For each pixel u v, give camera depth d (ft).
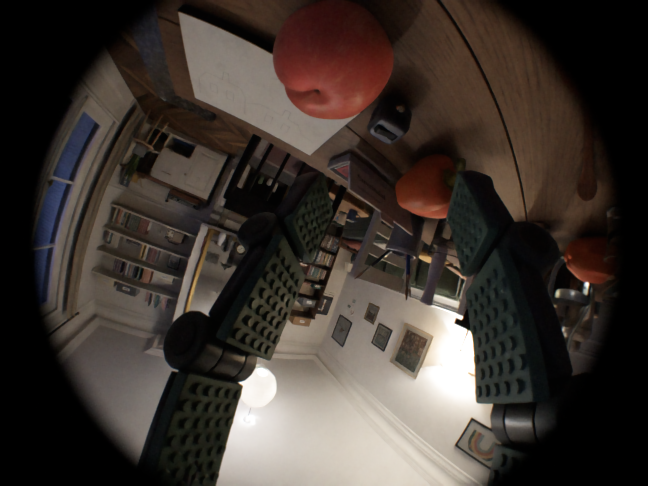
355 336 10.765
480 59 0.284
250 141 1.715
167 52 0.468
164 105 4.671
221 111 0.848
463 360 5.079
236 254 8.531
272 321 0.174
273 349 0.180
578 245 0.562
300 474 3.721
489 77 0.312
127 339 5.809
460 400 5.201
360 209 5.053
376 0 0.251
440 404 5.681
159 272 7.061
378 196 0.961
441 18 0.240
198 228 8.500
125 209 6.065
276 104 0.663
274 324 0.177
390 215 0.984
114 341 5.227
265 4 0.301
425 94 0.453
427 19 0.255
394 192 1.135
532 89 0.271
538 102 0.288
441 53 0.318
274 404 6.548
